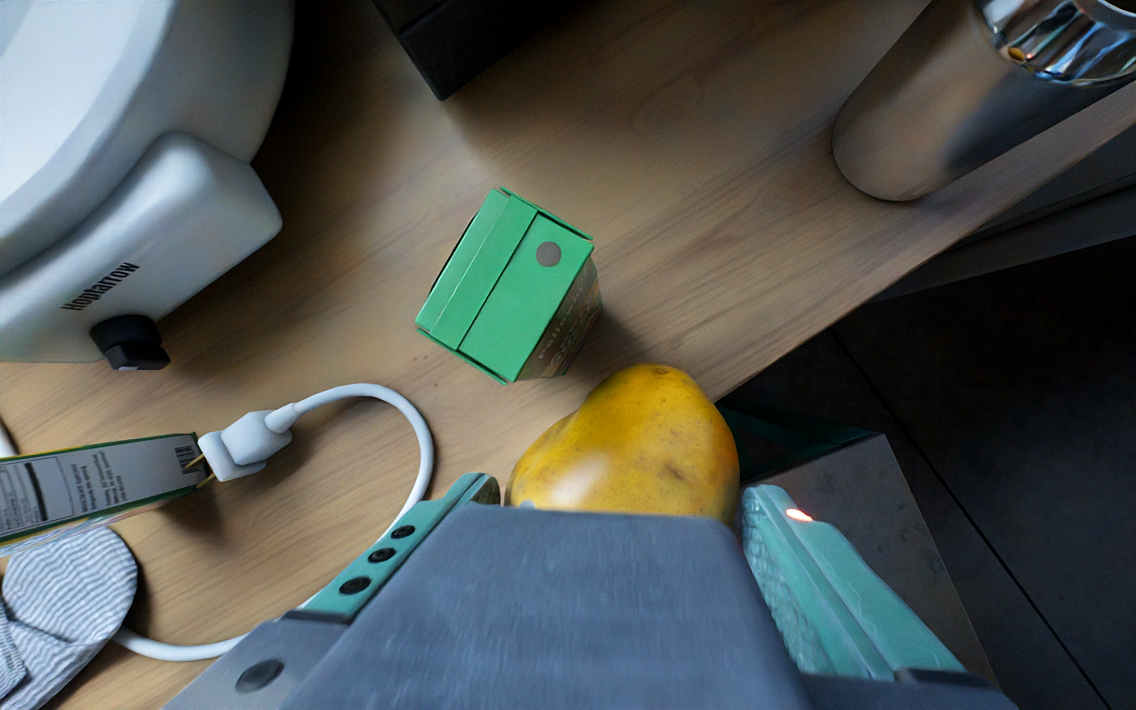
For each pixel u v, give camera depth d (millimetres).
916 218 221
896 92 169
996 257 587
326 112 254
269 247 253
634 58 238
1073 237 490
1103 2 111
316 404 231
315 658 53
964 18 136
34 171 175
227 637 244
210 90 192
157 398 255
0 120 178
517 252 117
